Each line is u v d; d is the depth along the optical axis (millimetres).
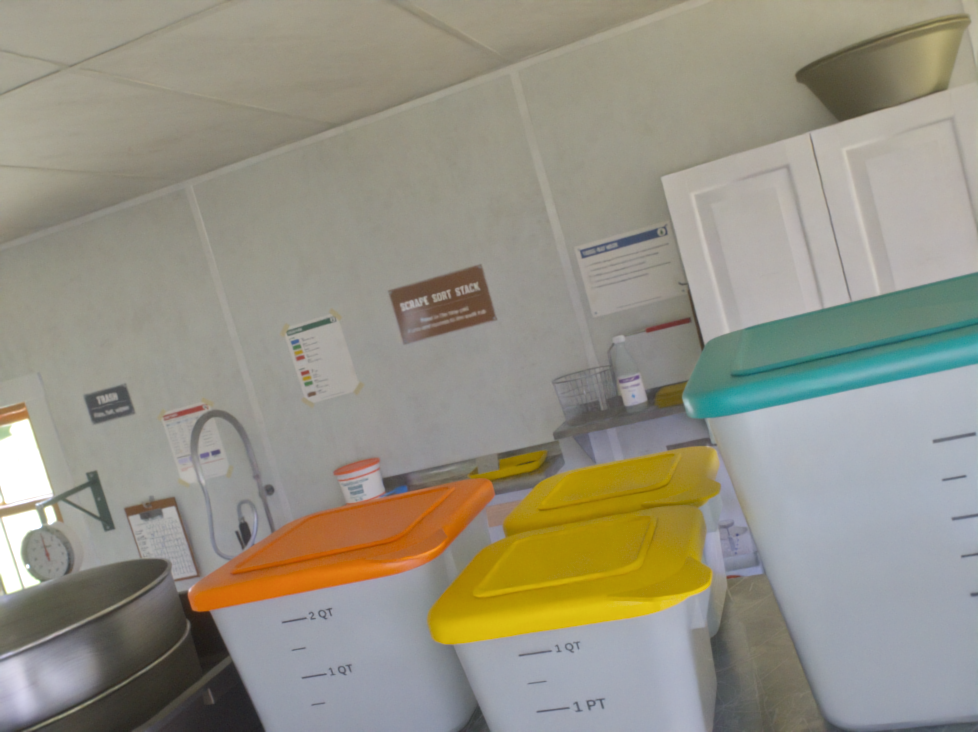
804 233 2413
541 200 2915
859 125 2333
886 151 2327
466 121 2944
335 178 3102
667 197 2492
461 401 3098
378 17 2109
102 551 3622
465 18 2292
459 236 3010
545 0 2327
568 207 2894
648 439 2937
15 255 3519
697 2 2692
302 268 3189
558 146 2874
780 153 2395
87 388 3522
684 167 2777
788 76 2658
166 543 3504
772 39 2655
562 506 581
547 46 2786
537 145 2887
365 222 3096
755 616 585
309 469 3305
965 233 2308
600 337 2930
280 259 3207
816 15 2614
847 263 2390
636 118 2794
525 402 3035
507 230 2962
